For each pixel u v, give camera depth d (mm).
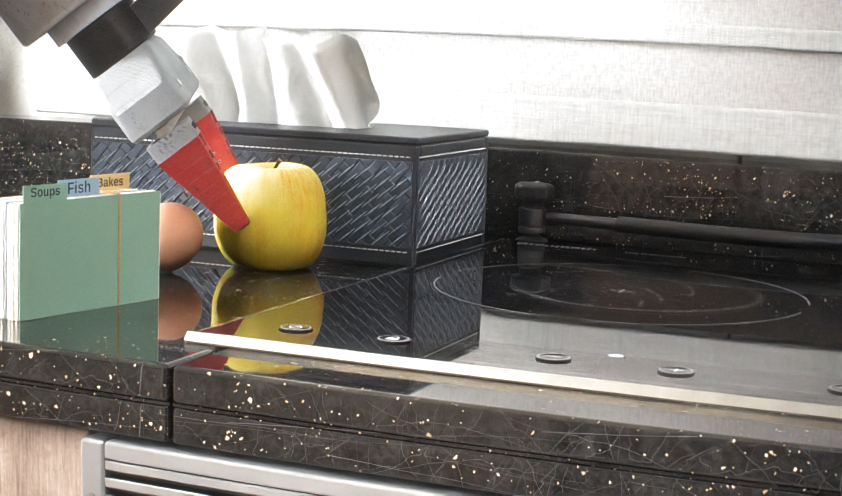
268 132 1095
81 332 797
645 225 1174
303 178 1022
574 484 663
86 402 751
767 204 1181
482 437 675
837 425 659
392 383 711
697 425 652
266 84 1152
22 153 1427
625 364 748
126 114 967
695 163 1198
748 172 1184
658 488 649
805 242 1126
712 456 638
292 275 1016
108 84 979
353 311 863
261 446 717
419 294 929
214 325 804
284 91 1130
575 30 1227
